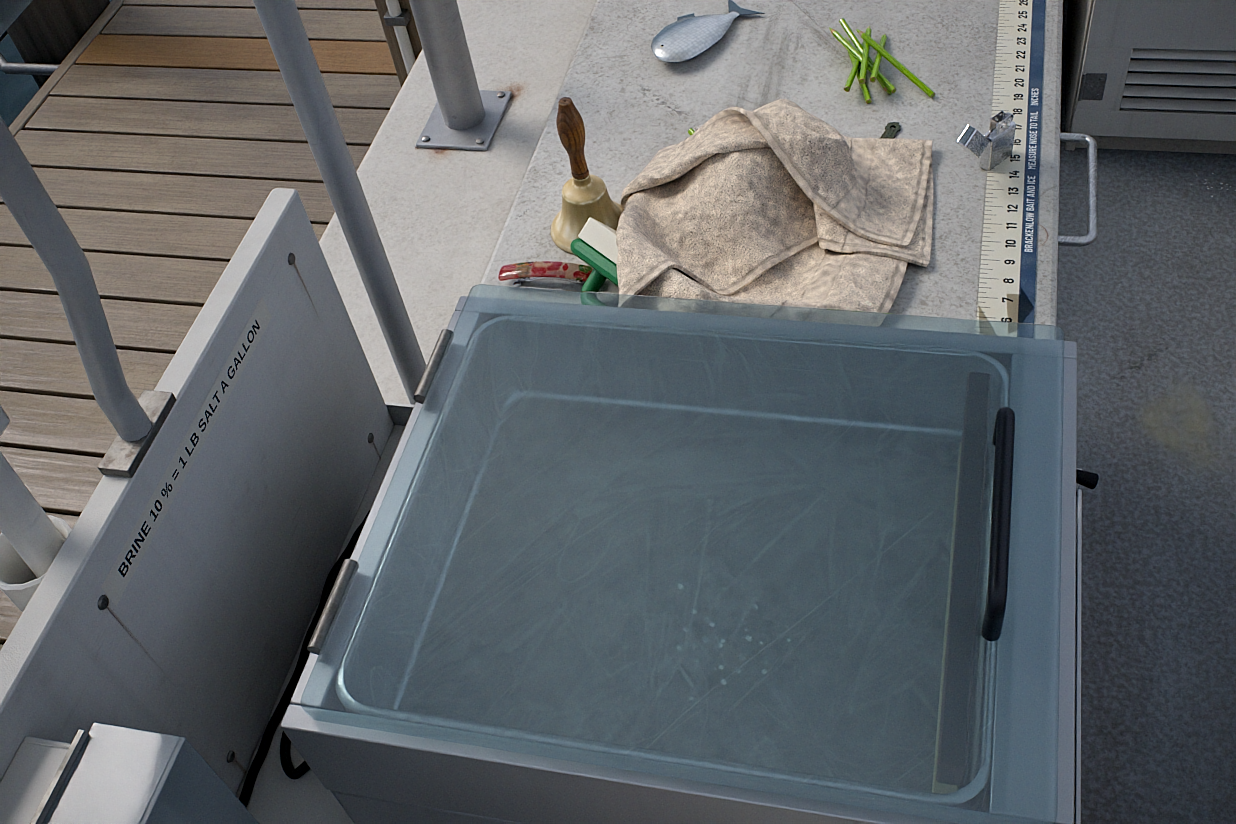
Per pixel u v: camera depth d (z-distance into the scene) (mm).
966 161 1305
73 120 3305
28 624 677
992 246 1221
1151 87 2395
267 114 3219
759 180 1234
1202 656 1828
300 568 944
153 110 3291
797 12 1509
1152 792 1712
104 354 687
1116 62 2356
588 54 1504
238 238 2920
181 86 3346
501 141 1515
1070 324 2258
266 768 894
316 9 3523
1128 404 2131
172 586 784
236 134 3180
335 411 975
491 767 689
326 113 863
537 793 704
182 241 2937
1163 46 2311
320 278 932
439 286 1367
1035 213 1242
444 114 1521
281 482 904
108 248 2952
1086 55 2359
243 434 848
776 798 650
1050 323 1152
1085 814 1704
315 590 971
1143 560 1939
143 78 3392
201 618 819
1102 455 2071
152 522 756
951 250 1225
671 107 1420
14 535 706
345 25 3442
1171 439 2075
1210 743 1746
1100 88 2403
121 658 740
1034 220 1236
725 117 1278
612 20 1544
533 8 1690
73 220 3035
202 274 2853
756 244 1221
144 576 754
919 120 1355
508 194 1451
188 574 800
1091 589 1918
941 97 1375
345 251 1421
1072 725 657
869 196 1267
